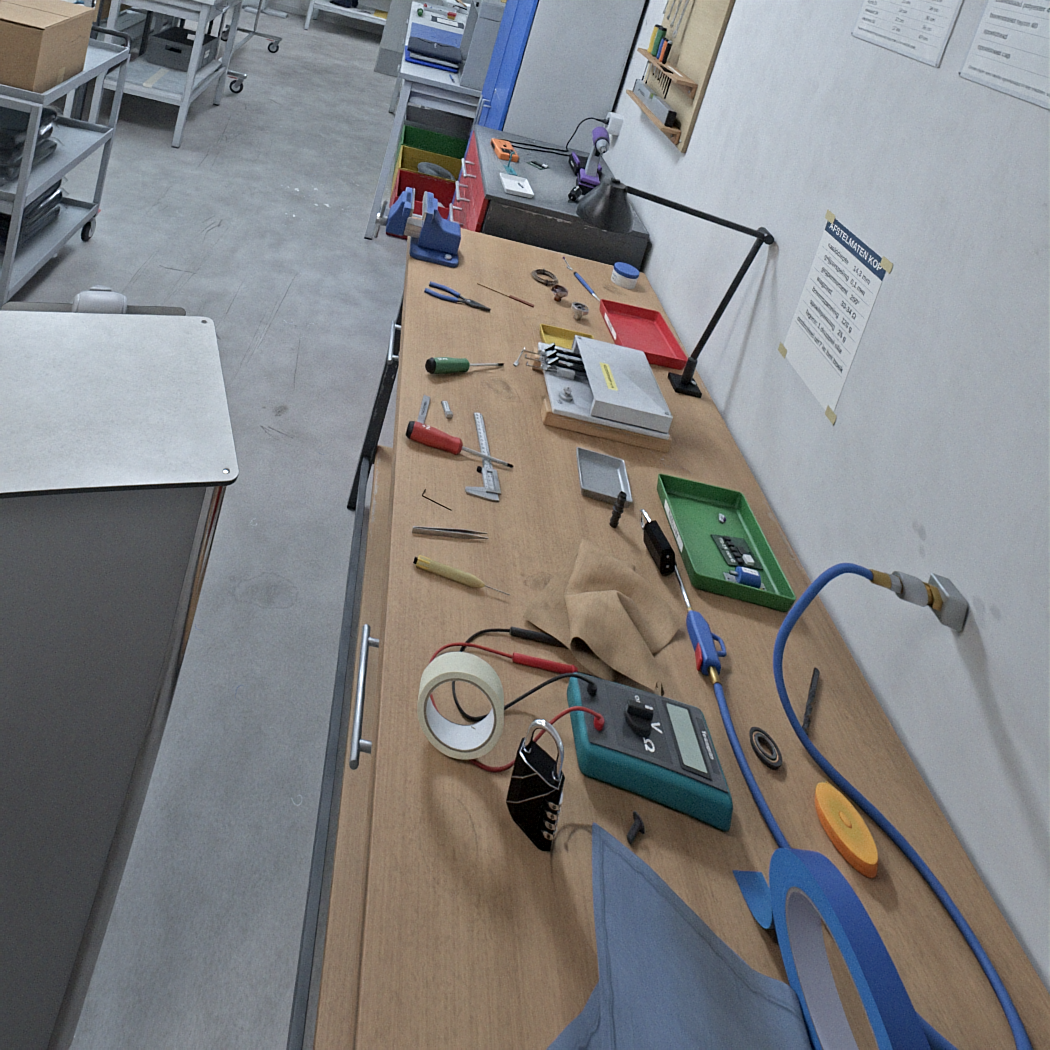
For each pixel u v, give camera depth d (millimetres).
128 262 3503
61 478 1236
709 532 1434
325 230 4242
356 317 3524
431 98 4177
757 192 1935
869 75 1613
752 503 1544
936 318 1280
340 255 4022
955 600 1133
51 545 1253
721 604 1293
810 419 1527
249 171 4731
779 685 1144
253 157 4946
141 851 1668
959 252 1267
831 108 1715
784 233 1775
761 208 1898
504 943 876
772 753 1104
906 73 1502
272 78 6647
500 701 960
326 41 8412
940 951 1029
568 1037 853
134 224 3826
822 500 1441
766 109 1993
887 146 1503
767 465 1626
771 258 1802
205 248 3771
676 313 2211
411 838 909
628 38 3139
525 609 1187
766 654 1233
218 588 2133
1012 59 1255
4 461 1242
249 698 1904
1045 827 1061
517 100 3179
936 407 1239
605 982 871
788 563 1419
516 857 924
